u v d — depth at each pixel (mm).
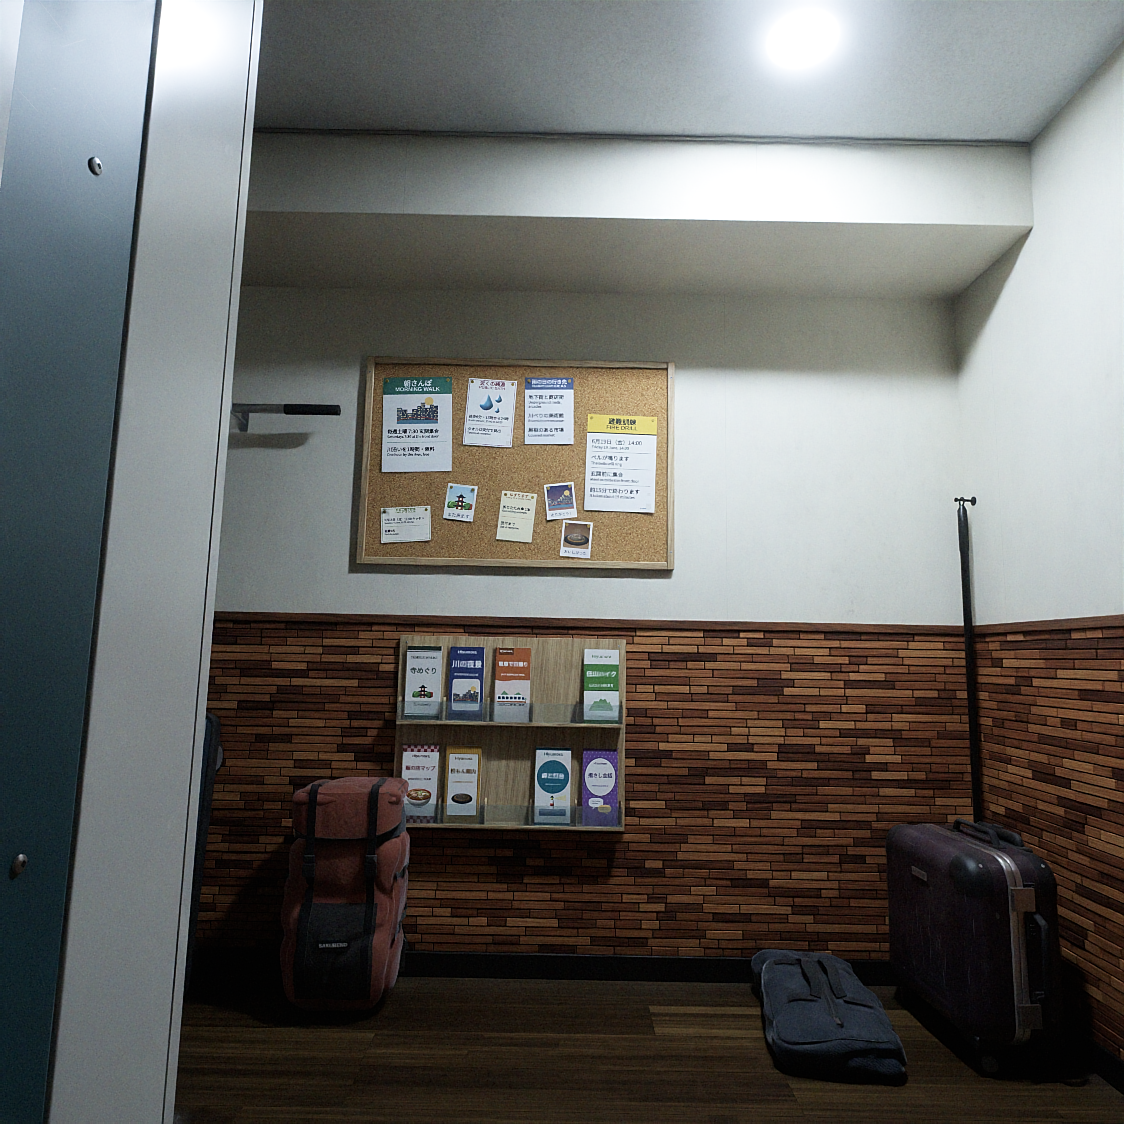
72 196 349
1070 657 1732
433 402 2247
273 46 1673
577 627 2170
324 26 1617
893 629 2160
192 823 478
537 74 1739
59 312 342
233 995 1907
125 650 402
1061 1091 1549
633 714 2136
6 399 311
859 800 2106
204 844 1934
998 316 2064
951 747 2127
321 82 1776
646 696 2140
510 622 2161
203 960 2041
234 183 520
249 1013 1815
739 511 2219
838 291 2270
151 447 423
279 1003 1869
